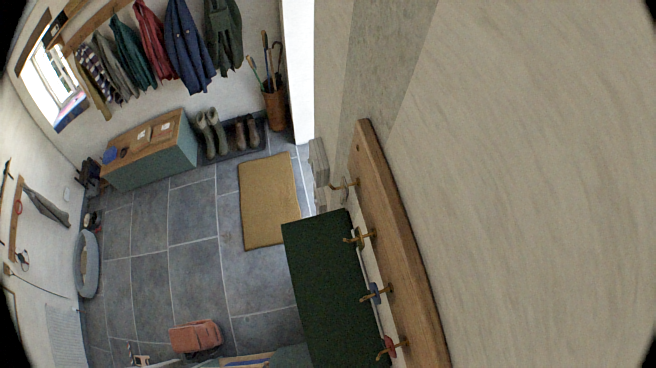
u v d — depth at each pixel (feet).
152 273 4.960
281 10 3.875
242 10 4.295
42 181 2.350
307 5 3.561
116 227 5.282
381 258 0.724
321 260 1.185
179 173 6.476
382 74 0.566
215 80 5.678
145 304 4.487
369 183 0.707
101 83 3.202
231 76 5.807
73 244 3.928
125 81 3.744
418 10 0.344
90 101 3.538
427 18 0.329
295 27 3.901
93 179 5.533
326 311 1.070
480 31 0.230
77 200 4.647
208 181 6.461
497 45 0.211
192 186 6.332
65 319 2.052
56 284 2.247
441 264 0.457
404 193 0.591
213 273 5.319
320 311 1.067
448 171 0.390
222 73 5.043
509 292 0.255
